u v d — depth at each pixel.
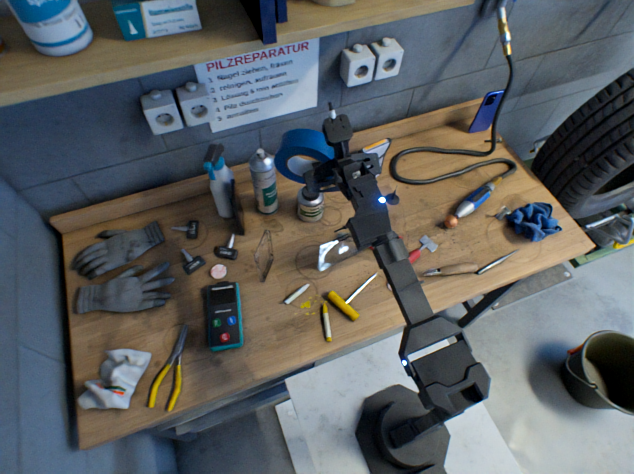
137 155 1.025
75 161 0.970
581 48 1.357
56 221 1.041
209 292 0.977
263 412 1.642
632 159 1.050
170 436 1.323
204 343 0.943
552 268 2.002
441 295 1.019
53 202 1.050
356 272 1.047
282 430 1.609
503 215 1.124
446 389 0.546
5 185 0.934
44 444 0.767
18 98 0.565
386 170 1.229
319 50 0.968
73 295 0.998
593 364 1.766
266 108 1.051
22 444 0.705
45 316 0.923
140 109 0.919
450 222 1.095
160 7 0.592
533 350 1.798
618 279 1.991
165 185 1.107
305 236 1.101
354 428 0.919
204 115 0.939
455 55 1.158
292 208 1.148
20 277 0.872
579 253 1.103
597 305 1.917
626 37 1.402
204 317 0.976
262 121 1.089
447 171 1.232
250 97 1.002
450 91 1.285
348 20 0.661
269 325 0.969
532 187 1.207
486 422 0.932
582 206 1.267
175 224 1.112
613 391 1.710
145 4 0.582
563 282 1.976
